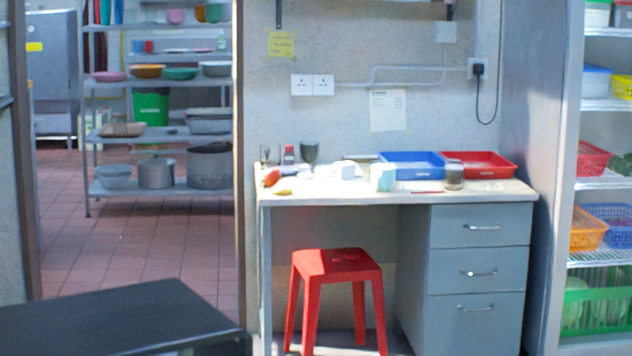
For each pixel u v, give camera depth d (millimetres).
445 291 2930
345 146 3364
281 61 3256
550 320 2850
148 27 4975
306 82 3250
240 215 3378
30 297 3375
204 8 5242
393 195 2820
